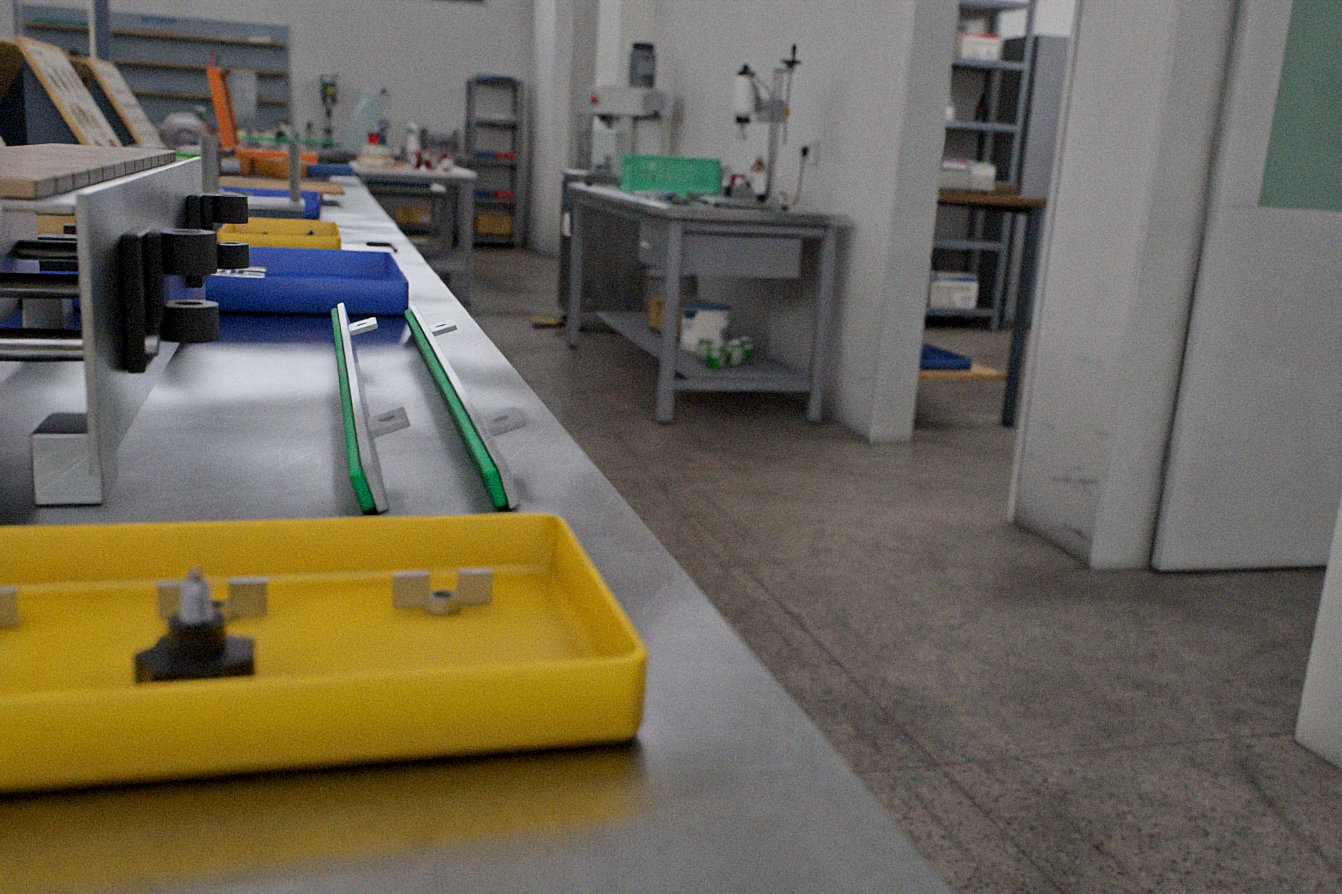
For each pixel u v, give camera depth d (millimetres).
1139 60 3014
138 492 516
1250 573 3255
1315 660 2234
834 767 320
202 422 641
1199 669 2595
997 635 2713
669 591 440
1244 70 2897
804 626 2694
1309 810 2038
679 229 4392
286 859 265
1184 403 3095
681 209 4347
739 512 3514
